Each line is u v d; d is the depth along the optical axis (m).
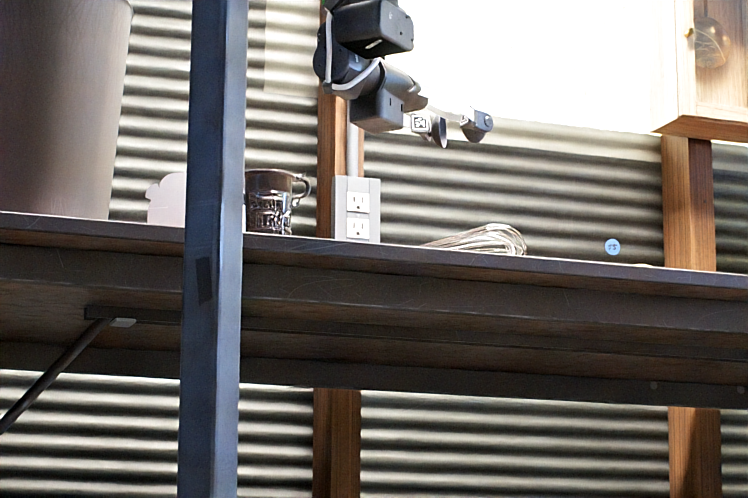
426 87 1.804
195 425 1.362
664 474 2.763
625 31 2.895
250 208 1.976
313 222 2.635
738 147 2.935
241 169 1.422
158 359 2.316
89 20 1.835
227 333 1.382
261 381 2.360
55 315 2.051
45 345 2.266
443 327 2.113
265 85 2.651
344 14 1.664
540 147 2.795
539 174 2.790
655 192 2.862
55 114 1.815
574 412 2.730
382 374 2.423
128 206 2.538
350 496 2.475
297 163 2.642
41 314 2.045
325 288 1.755
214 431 1.355
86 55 1.833
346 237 2.506
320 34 1.712
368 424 2.607
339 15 1.666
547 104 2.822
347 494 2.474
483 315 1.817
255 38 2.658
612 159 2.839
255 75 2.648
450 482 2.630
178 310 2.010
